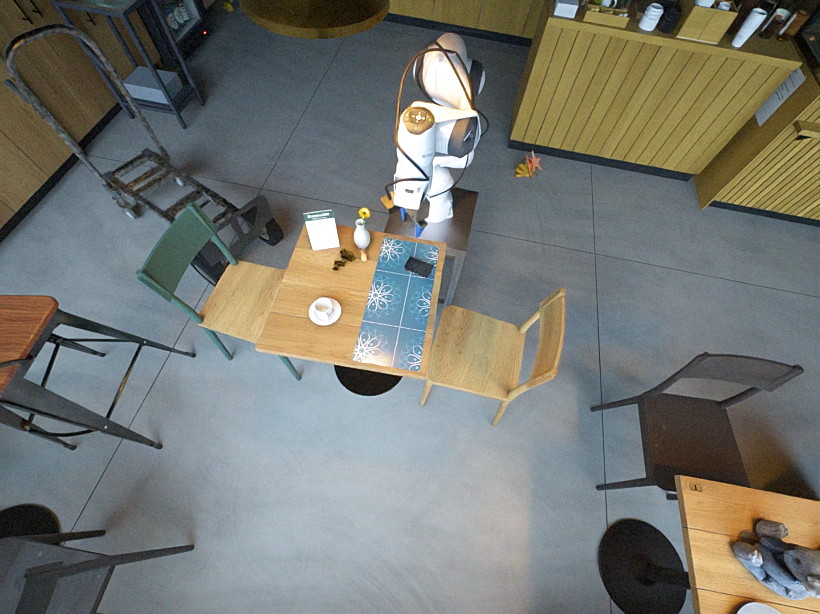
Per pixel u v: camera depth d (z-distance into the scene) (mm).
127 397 1849
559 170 2868
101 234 2289
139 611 1471
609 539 1694
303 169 2674
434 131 761
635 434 1947
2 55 2012
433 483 1766
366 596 1546
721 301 2393
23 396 1194
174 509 1641
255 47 3345
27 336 1180
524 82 2642
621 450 1903
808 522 1108
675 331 2261
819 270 2579
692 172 2798
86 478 1672
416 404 1937
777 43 2176
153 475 1697
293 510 1672
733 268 2531
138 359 1942
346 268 1412
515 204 2664
